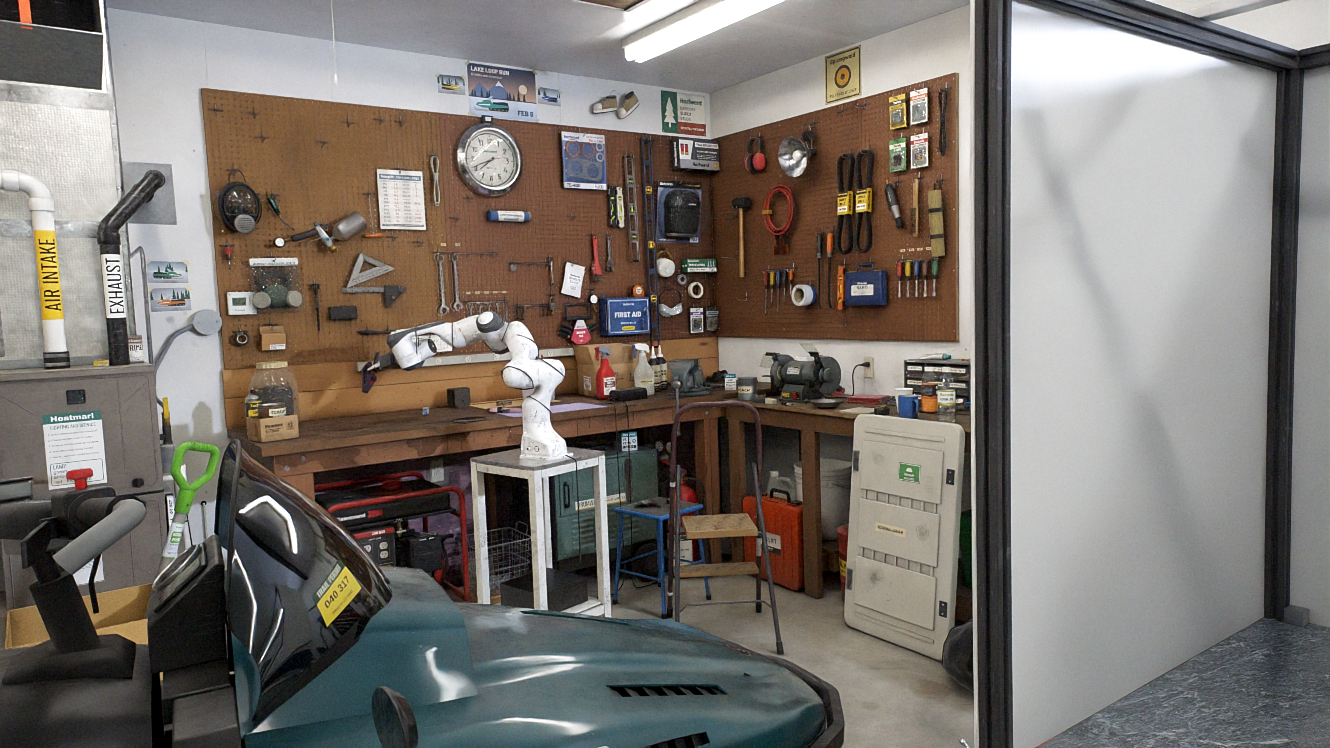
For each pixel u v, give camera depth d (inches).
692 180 211.76
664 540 191.58
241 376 156.40
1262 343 62.07
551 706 52.60
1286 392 62.03
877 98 171.93
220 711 44.22
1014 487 44.86
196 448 107.89
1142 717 50.08
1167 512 54.87
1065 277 46.77
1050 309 46.07
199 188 152.13
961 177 159.10
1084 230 47.65
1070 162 46.50
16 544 47.96
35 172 123.17
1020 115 43.61
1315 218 60.93
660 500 170.82
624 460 176.70
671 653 64.92
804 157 185.44
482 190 179.10
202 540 155.01
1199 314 56.18
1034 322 45.24
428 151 173.90
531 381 138.25
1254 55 56.24
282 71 158.87
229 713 44.01
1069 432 47.73
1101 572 50.42
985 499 42.64
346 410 167.14
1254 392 61.67
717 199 213.73
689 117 211.48
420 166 173.11
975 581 43.29
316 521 151.22
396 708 39.99
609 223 198.81
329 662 47.89
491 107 182.10
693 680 62.48
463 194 178.48
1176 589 56.03
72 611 49.17
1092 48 47.18
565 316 191.96
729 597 168.99
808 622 154.82
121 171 129.07
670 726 54.90
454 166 177.11
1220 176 56.93
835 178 182.27
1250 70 58.67
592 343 197.73
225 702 45.10
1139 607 53.26
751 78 201.67
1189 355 55.64
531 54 176.28
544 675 56.74
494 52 174.10
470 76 179.18
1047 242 45.59
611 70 190.38
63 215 125.17
